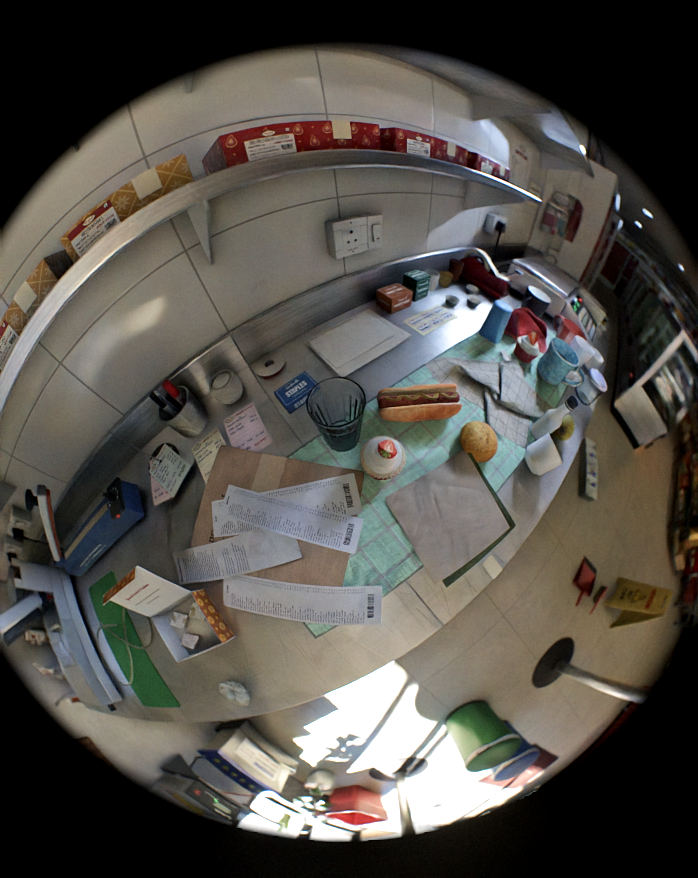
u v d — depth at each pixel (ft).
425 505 1.108
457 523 1.050
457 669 2.434
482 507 1.064
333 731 1.978
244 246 0.943
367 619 0.910
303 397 1.377
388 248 1.475
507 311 1.267
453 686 2.259
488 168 0.518
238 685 0.705
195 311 1.080
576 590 2.512
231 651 0.845
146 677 0.641
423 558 1.001
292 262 1.208
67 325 0.508
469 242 1.788
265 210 0.814
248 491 1.214
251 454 1.310
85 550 0.902
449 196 1.153
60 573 0.807
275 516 1.146
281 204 0.825
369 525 1.106
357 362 1.508
